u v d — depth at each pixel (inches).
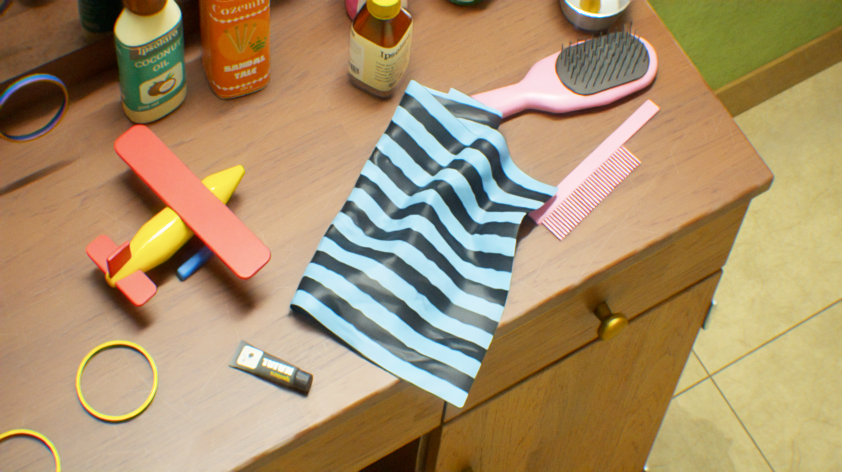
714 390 88.57
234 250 54.50
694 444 86.94
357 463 58.77
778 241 93.45
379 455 59.36
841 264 93.01
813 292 91.98
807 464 86.86
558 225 58.00
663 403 73.11
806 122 97.62
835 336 90.72
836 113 98.10
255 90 59.85
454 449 62.98
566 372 63.51
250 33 57.22
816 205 94.82
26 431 52.68
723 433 87.37
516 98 59.79
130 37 55.26
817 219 94.36
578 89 60.01
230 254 54.41
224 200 56.07
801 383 89.16
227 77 58.67
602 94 60.21
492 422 63.09
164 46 56.19
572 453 71.24
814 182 95.58
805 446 87.36
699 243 61.33
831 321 91.16
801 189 95.28
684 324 66.92
